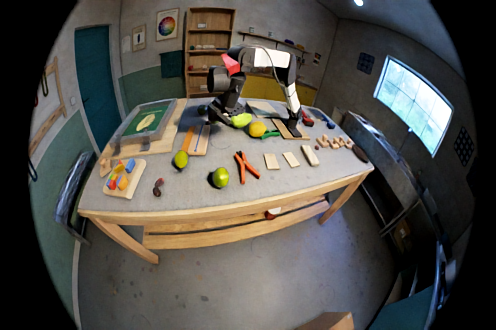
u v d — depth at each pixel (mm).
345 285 869
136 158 438
